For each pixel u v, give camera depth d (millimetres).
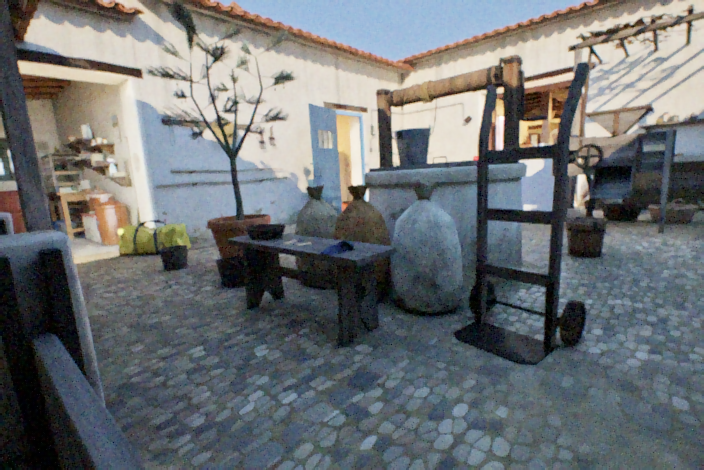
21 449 534
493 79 2448
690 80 5169
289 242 1987
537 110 11519
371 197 2775
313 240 2014
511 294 2229
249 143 5470
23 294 524
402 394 1297
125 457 278
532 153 1525
